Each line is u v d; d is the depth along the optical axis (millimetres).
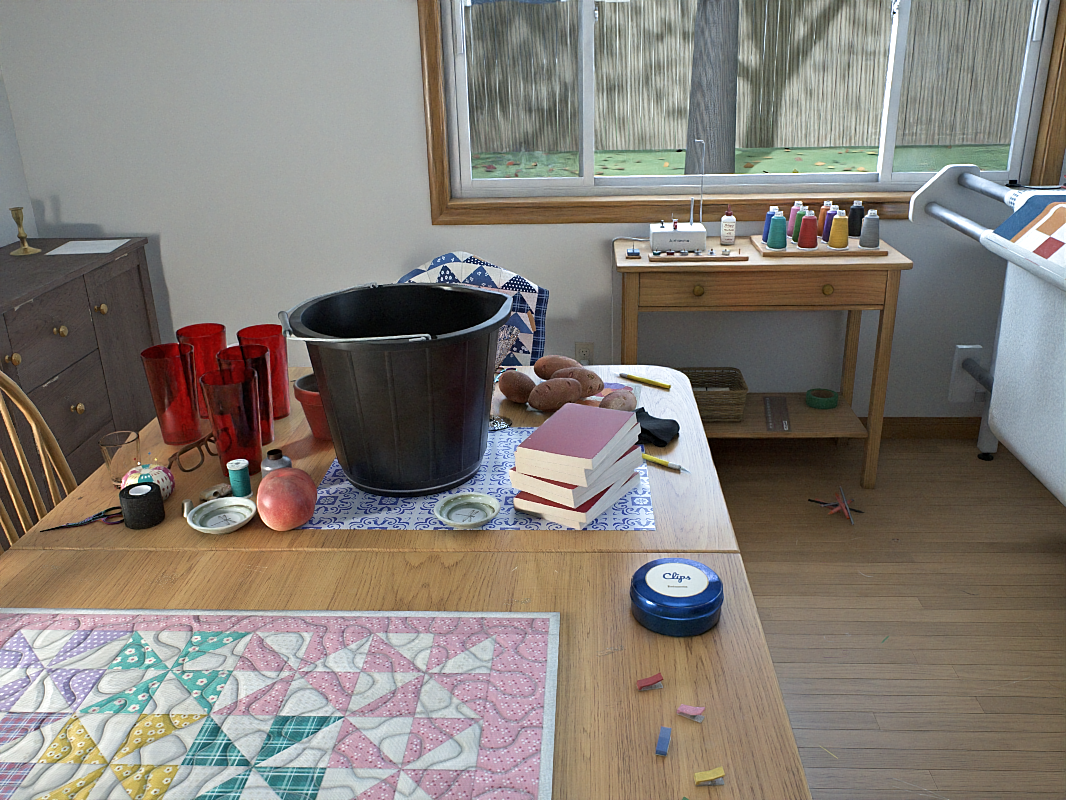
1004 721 2024
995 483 3068
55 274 2669
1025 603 2432
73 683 1018
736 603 1140
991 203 2951
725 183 3203
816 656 2246
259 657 1053
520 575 1209
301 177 3174
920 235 3151
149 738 935
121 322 3019
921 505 2940
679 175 3209
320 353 1335
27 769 899
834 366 3336
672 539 1286
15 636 1101
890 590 2501
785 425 3041
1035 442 2454
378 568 1233
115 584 1210
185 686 1009
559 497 1316
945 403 3369
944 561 2630
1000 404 2656
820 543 2736
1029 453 2492
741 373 3177
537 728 936
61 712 974
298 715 962
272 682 1012
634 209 3154
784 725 939
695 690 992
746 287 2819
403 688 998
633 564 1228
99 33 3031
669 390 1818
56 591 1197
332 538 1309
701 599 1071
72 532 1341
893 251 2889
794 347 3317
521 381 1735
